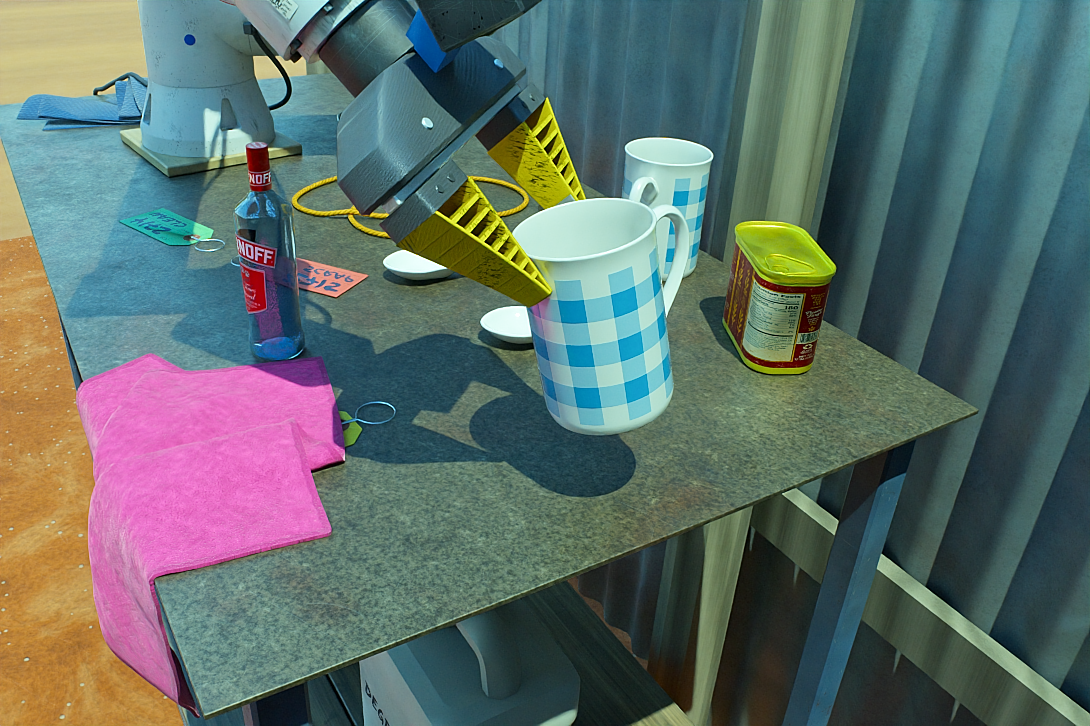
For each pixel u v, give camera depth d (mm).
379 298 779
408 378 672
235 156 1038
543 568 510
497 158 523
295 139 1136
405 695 787
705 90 1050
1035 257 753
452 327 742
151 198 947
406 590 490
